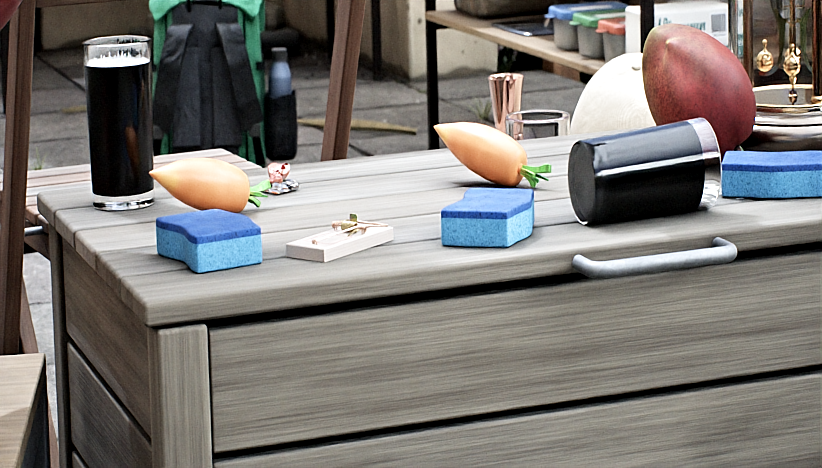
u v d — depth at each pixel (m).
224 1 5.903
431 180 2.439
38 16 8.510
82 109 7.138
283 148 5.991
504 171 2.372
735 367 2.183
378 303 2.582
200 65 5.917
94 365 2.301
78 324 2.369
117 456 2.219
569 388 2.127
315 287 2.027
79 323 2.364
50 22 8.494
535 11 6.010
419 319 2.070
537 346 2.112
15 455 2.026
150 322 1.981
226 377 2.015
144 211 2.343
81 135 6.746
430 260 2.086
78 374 2.388
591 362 2.132
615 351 2.139
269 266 2.088
